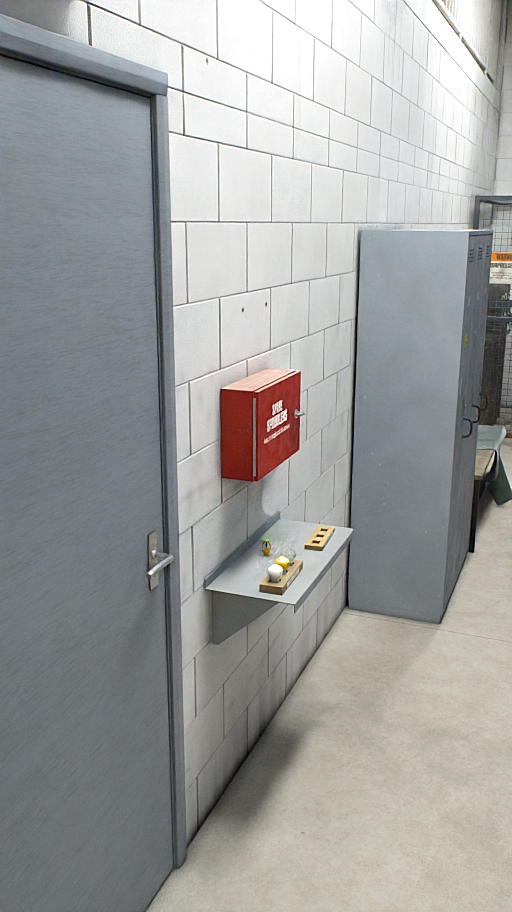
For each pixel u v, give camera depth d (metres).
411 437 3.730
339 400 3.595
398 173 4.199
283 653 3.209
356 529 3.944
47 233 1.553
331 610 3.841
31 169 1.490
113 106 1.716
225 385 2.411
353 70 3.283
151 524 2.068
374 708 3.234
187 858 2.467
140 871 2.215
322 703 3.266
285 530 2.870
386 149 3.914
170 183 1.976
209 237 2.208
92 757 1.913
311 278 3.056
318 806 2.689
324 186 3.088
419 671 3.502
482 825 2.606
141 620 2.071
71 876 1.879
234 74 2.249
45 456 1.620
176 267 2.049
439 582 3.858
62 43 1.510
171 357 2.041
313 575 2.503
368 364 3.716
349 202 3.420
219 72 2.161
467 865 2.443
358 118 3.418
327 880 2.386
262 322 2.637
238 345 2.470
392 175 4.081
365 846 2.517
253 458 2.385
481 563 4.620
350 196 3.424
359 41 3.318
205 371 2.272
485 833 2.572
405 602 3.947
